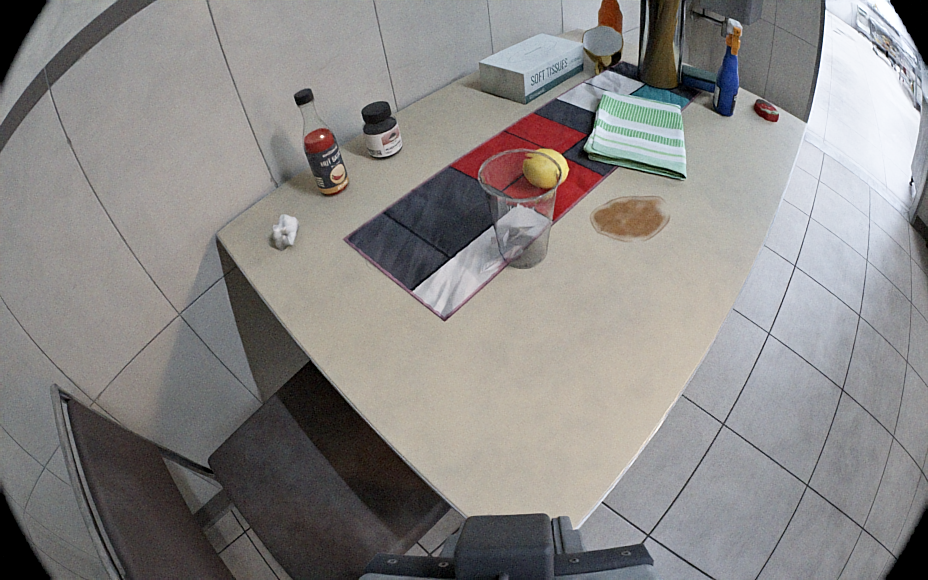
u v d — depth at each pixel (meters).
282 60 0.650
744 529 0.904
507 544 0.126
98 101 0.422
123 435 0.501
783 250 1.486
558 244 0.605
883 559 0.536
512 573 0.121
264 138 0.712
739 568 0.831
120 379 0.672
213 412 0.918
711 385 1.205
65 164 0.419
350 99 0.802
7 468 0.359
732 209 0.616
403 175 0.739
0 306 0.360
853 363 1.120
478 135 0.791
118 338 0.640
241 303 0.853
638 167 0.686
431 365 0.512
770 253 1.485
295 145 0.770
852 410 1.015
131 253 0.603
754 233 0.581
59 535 0.538
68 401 0.411
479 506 0.405
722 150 0.714
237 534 1.052
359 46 0.745
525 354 0.508
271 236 0.687
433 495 0.682
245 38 0.573
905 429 0.860
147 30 0.425
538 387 0.480
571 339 0.512
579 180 0.683
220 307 0.815
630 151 0.702
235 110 0.638
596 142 0.717
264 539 0.638
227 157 0.674
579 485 0.406
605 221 0.623
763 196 0.629
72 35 0.300
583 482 0.407
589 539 0.990
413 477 0.705
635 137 0.729
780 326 1.283
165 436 0.823
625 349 0.495
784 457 1.003
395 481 0.702
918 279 1.243
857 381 1.073
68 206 0.456
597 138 0.725
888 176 1.751
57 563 0.422
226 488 0.703
